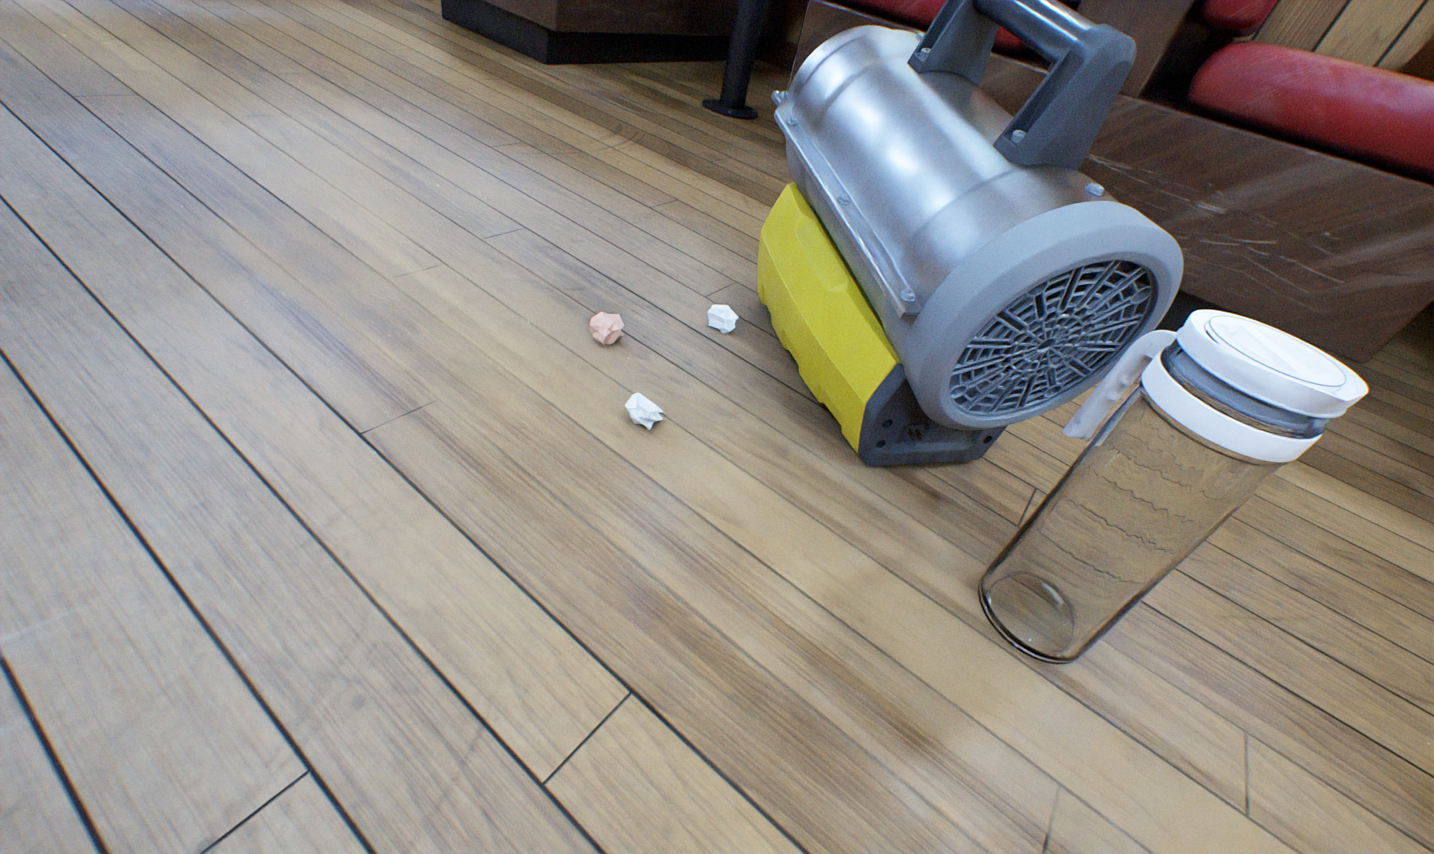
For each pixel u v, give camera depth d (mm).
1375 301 925
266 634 419
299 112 1126
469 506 535
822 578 555
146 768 352
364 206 907
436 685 417
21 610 401
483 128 1260
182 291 675
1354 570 724
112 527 455
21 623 396
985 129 561
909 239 549
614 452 623
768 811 399
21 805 329
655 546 544
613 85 1740
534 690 428
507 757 392
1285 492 824
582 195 1100
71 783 340
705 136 1538
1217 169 969
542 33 1722
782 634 502
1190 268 1040
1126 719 506
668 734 423
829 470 669
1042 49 522
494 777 382
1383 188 874
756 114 1792
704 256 1011
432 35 1754
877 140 612
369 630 436
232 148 961
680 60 2176
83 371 562
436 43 1697
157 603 421
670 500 589
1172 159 996
